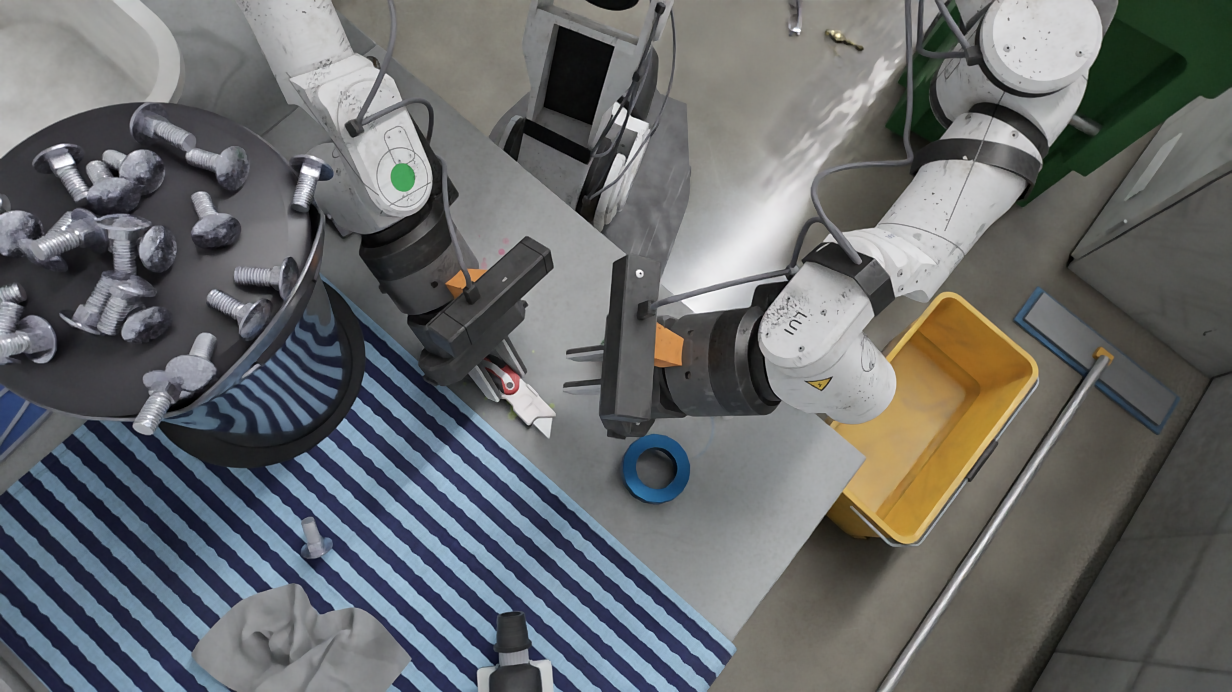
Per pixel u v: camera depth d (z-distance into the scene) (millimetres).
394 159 643
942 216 568
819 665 1617
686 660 783
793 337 561
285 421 715
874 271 542
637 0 991
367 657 749
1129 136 1597
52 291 498
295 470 793
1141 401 1868
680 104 1782
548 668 752
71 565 743
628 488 819
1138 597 1578
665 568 809
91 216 483
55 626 727
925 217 571
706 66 2026
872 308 550
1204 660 1328
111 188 494
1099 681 1500
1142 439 1859
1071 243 1999
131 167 501
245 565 761
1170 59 1521
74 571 742
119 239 480
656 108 1748
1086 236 1940
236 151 523
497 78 1941
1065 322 1907
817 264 576
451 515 798
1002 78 543
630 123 1557
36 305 496
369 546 780
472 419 829
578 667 769
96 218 484
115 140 538
